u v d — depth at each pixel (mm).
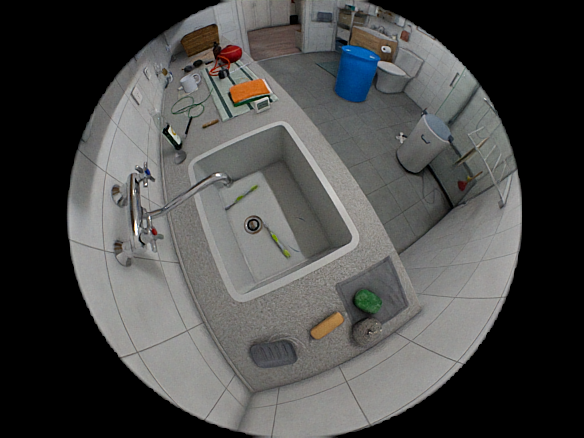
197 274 473
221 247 533
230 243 638
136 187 288
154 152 549
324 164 575
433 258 767
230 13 1063
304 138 606
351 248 497
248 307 451
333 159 581
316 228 751
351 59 1314
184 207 533
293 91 1921
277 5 2245
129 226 250
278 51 2368
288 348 410
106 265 185
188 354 275
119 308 169
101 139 218
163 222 483
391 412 116
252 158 731
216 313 442
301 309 451
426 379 153
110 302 154
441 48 811
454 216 1160
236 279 517
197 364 274
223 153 621
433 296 455
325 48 2313
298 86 1957
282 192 796
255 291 462
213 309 445
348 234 530
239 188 802
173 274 419
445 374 125
